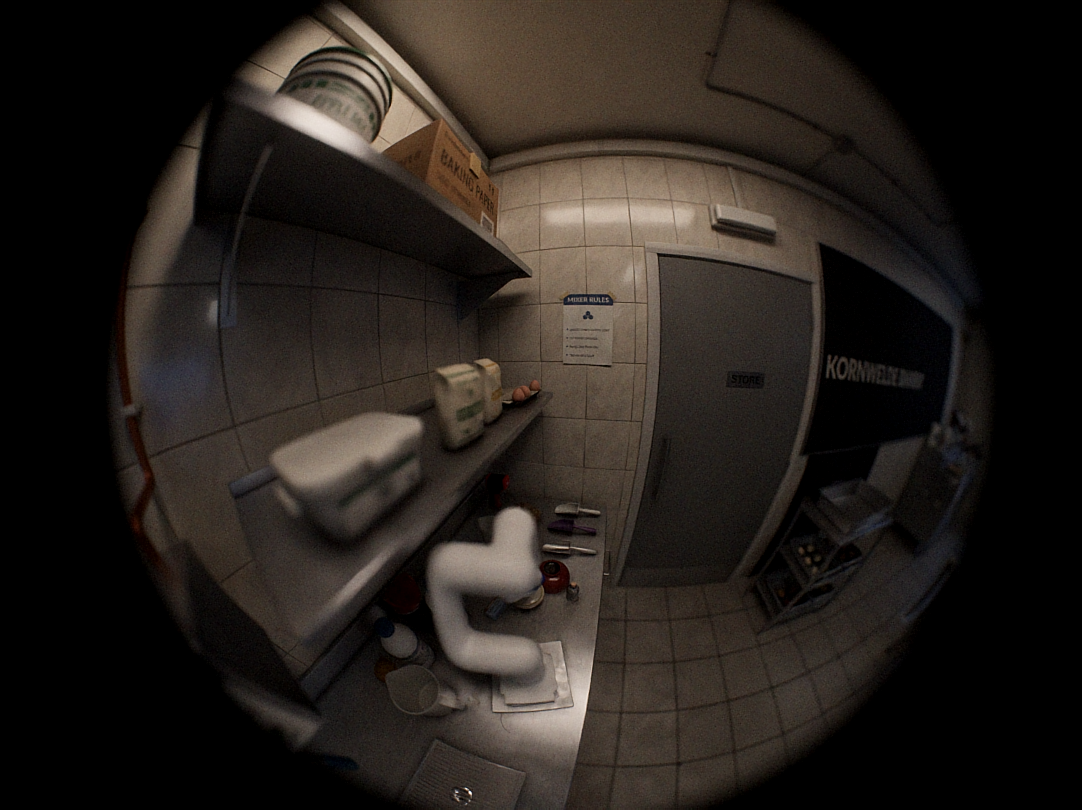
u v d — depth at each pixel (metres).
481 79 0.323
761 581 0.775
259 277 0.163
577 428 1.023
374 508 0.198
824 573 0.391
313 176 0.126
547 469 1.104
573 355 0.955
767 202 0.562
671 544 1.046
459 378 0.417
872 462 0.552
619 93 0.397
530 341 0.989
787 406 0.753
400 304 0.561
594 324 0.910
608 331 0.903
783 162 0.421
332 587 0.100
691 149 0.568
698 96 0.308
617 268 0.840
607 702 0.434
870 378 0.512
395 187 0.237
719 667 0.448
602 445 1.013
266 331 0.202
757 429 0.818
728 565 0.988
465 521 0.875
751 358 0.772
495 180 0.847
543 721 0.160
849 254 0.440
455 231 0.455
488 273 0.851
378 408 0.511
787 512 0.817
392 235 0.397
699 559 1.027
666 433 0.935
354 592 0.110
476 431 0.466
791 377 0.724
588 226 0.822
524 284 0.940
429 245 0.505
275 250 0.178
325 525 0.141
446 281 0.758
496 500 0.980
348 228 0.299
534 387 0.859
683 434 0.917
